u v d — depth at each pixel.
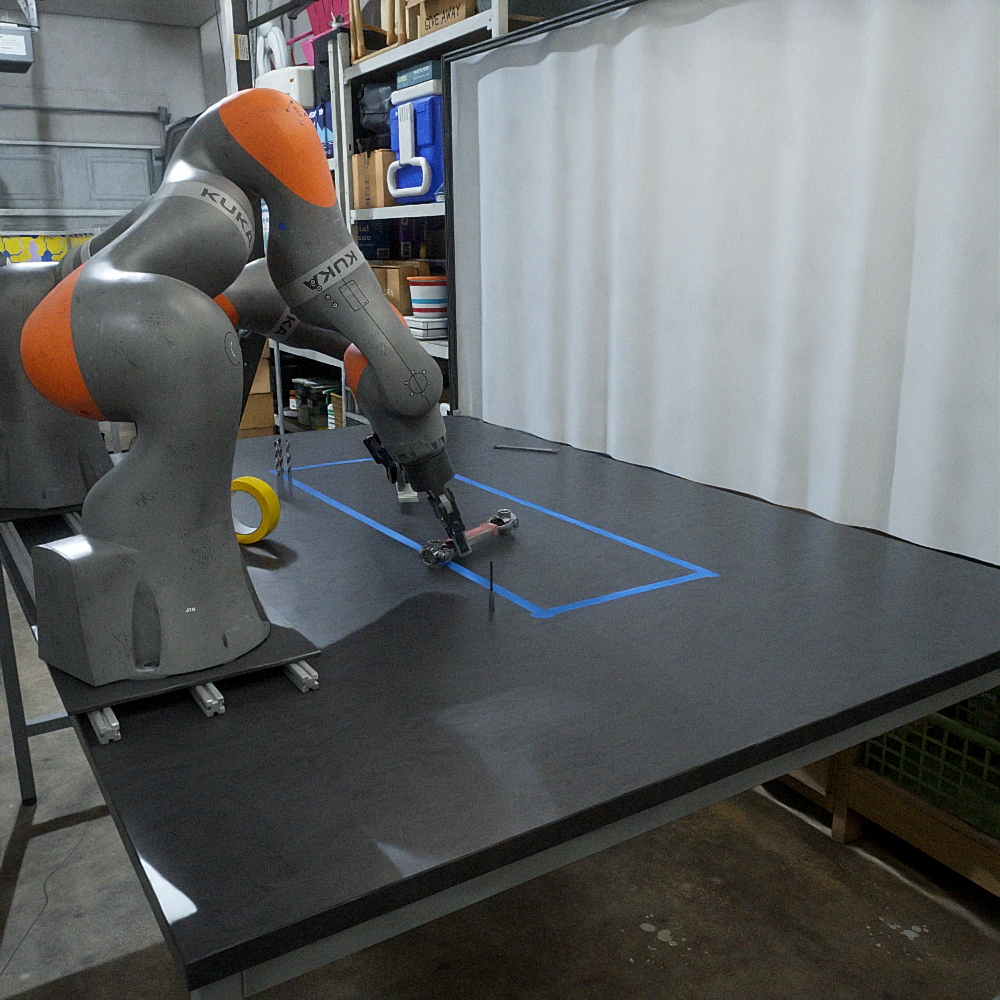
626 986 1.847
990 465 1.530
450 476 1.560
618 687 1.137
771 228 1.837
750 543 1.666
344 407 4.326
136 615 1.112
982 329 1.505
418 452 1.520
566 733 1.032
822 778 2.273
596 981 1.860
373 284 1.448
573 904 2.076
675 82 1.985
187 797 0.921
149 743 1.021
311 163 1.352
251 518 1.848
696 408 2.058
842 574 1.509
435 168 3.530
